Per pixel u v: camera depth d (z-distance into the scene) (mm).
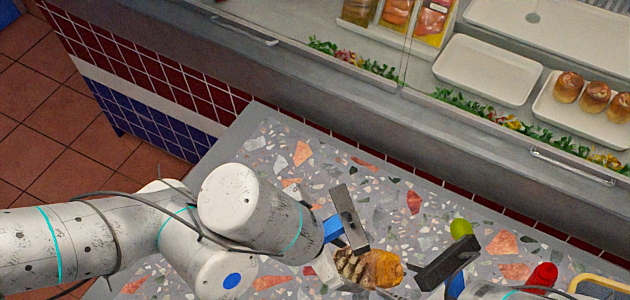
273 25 1727
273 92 1672
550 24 1661
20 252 622
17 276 629
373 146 1629
